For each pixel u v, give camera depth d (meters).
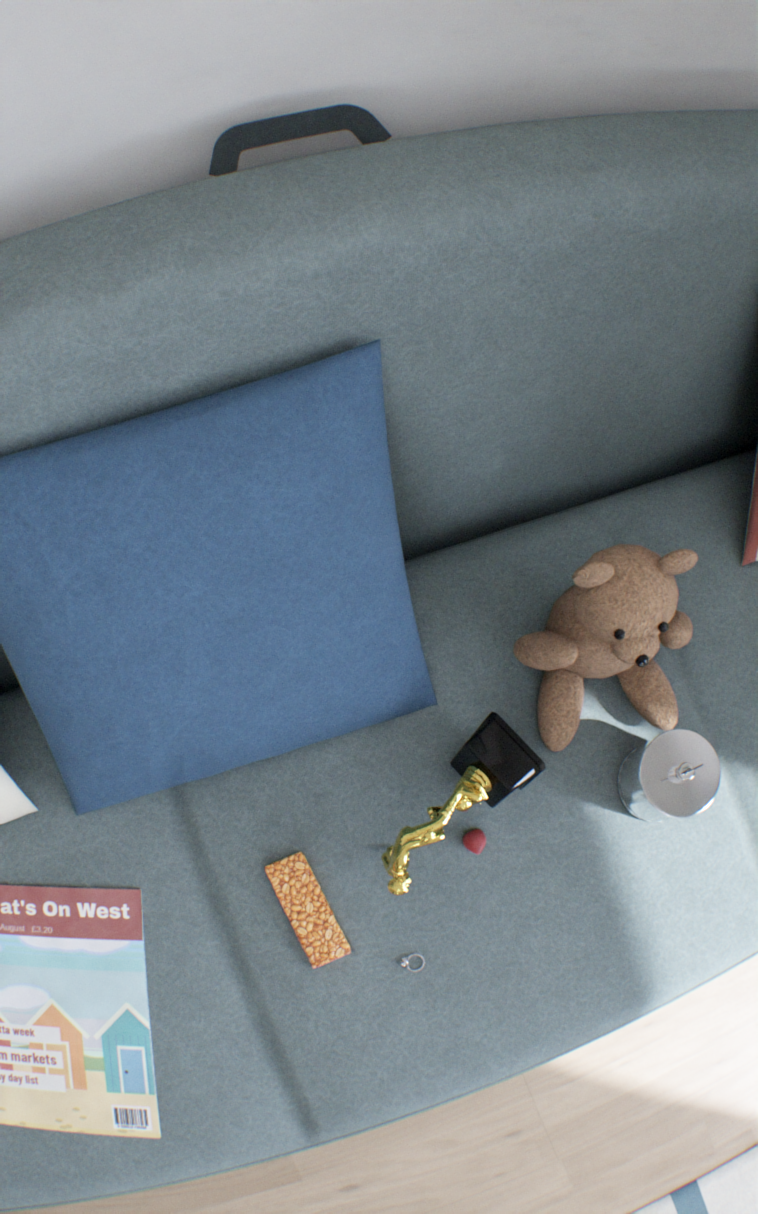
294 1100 0.802
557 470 1.063
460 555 1.033
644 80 0.832
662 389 0.988
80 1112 0.758
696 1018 1.237
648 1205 1.102
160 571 0.709
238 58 0.662
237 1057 0.803
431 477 0.975
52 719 0.776
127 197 0.773
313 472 0.722
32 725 0.920
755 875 0.909
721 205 0.739
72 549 0.685
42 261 0.632
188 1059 0.796
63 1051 0.782
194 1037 0.805
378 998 0.835
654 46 0.781
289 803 0.902
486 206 0.680
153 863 0.869
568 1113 1.174
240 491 0.705
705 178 0.723
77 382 0.659
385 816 0.904
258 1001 0.829
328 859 0.882
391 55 0.715
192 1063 0.795
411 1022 0.828
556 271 0.750
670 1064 1.207
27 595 0.697
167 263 0.631
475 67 0.759
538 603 1.007
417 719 0.945
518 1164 1.138
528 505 1.113
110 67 0.618
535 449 1.003
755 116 0.785
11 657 0.743
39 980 0.808
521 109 0.836
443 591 1.007
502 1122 1.166
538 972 0.853
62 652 0.727
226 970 0.840
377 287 0.695
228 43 0.642
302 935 0.839
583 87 0.824
